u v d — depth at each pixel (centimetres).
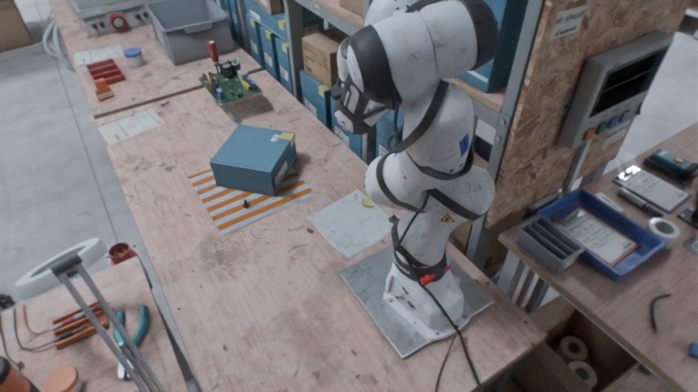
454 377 97.2
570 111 100.9
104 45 224.2
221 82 175.4
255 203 138.2
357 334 105.1
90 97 186.9
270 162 136.5
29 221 246.5
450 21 60.9
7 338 99.9
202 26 200.4
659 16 100.3
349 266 118.5
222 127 169.1
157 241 127.4
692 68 364.5
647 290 101.0
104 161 285.0
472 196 85.2
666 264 106.3
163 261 122.0
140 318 101.3
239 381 97.2
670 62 372.6
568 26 83.5
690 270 104.9
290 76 191.4
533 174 111.1
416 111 64.9
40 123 318.4
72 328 101.0
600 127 104.1
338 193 141.1
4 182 271.2
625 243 110.1
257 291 114.4
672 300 98.9
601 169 138.5
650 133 298.8
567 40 86.0
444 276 103.2
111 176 273.9
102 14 228.4
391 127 139.2
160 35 210.9
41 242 235.0
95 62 204.4
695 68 364.4
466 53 62.3
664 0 97.5
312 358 100.9
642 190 124.7
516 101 91.4
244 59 210.4
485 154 183.2
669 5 100.0
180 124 171.0
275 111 176.7
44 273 83.4
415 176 77.2
